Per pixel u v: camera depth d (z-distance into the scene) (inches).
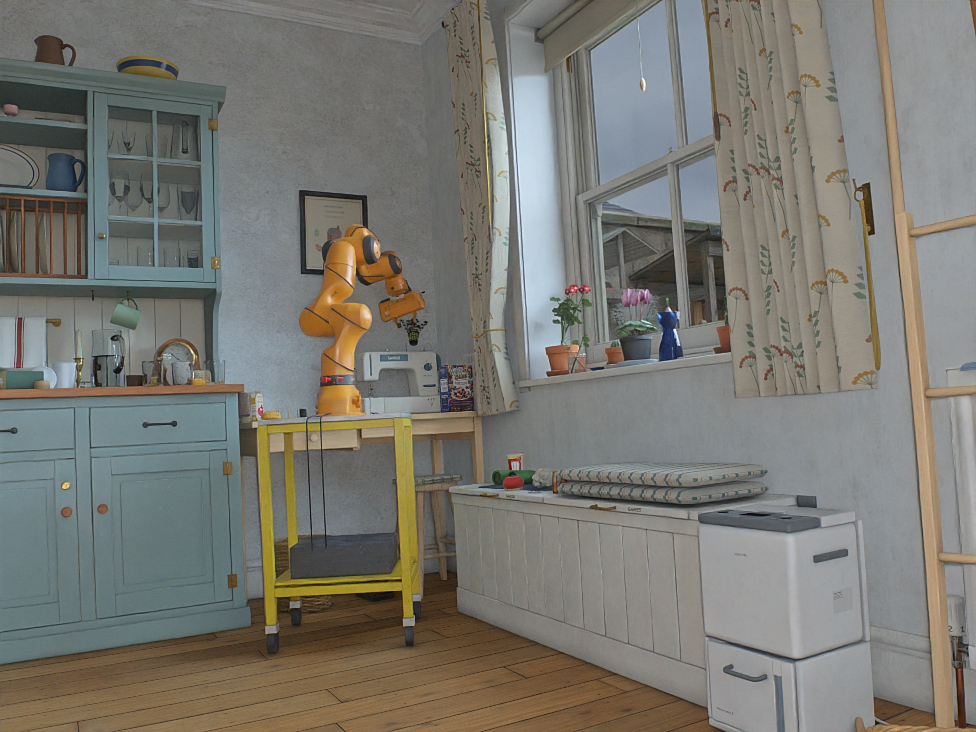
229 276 135.42
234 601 112.44
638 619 80.72
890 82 69.32
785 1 74.66
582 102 129.90
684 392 94.58
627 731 68.06
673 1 111.89
